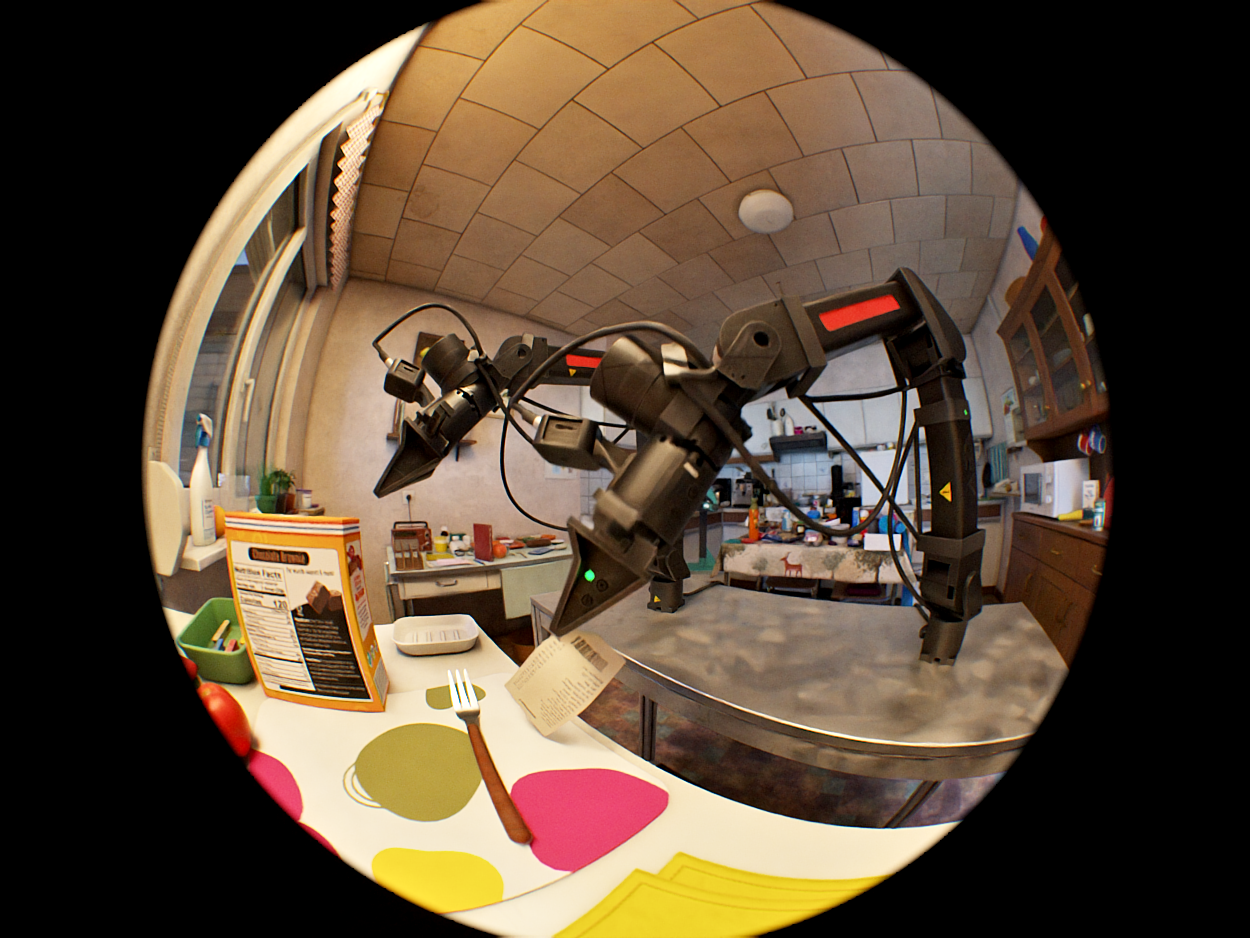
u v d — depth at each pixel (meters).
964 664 0.131
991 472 1.342
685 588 0.633
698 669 0.308
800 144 0.601
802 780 0.540
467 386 0.330
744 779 0.635
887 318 0.191
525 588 1.441
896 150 0.367
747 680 0.269
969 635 0.170
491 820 0.077
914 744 0.084
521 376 0.368
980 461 1.586
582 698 0.171
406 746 0.118
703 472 0.196
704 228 1.297
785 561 1.462
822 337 0.197
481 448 1.983
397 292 1.458
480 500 1.955
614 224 1.296
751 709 0.216
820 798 0.415
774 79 0.303
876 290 0.194
